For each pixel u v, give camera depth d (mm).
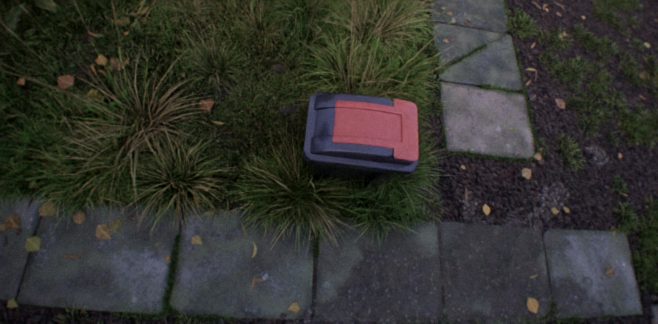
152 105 1444
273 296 1276
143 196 1265
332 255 1370
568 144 1788
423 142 1586
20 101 1377
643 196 1755
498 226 1540
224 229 1337
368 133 1044
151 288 1216
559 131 1815
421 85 1766
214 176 1407
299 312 1271
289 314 1262
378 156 1022
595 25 2230
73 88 1422
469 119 1735
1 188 1219
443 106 1737
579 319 1436
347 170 1255
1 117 1315
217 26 1683
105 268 1212
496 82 1862
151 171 1330
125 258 1237
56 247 1207
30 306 1121
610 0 2377
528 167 1691
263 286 1284
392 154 1051
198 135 1465
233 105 1533
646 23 2368
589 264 1545
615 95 1994
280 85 1586
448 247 1463
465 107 1760
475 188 1594
